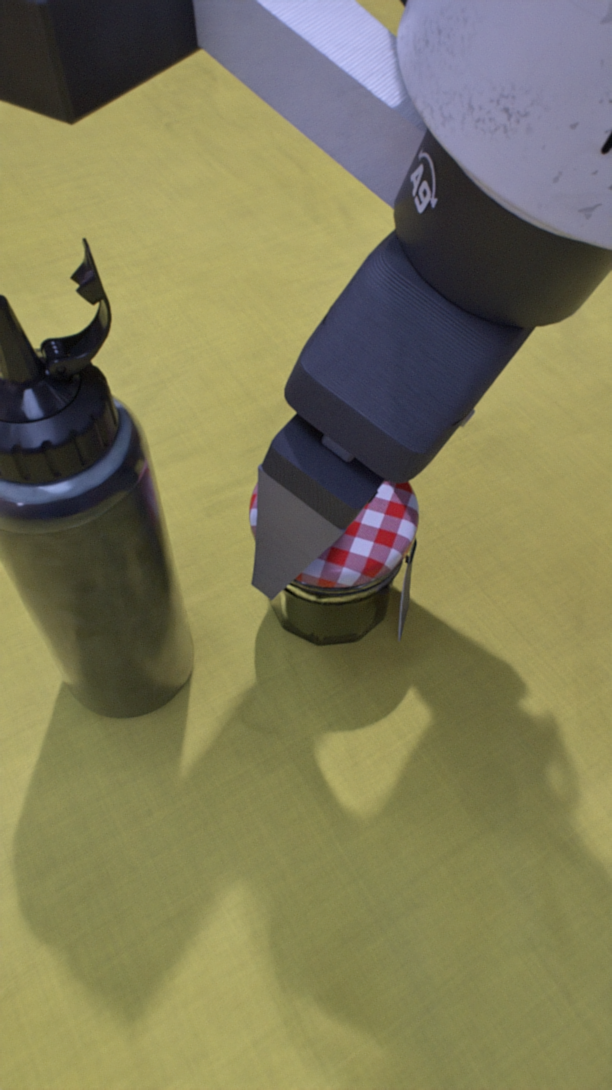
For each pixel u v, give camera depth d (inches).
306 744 13.77
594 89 5.35
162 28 7.68
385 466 8.11
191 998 11.55
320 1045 11.23
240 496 16.98
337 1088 10.95
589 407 18.59
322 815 13.06
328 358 7.88
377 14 30.80
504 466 17.52
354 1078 11.02
